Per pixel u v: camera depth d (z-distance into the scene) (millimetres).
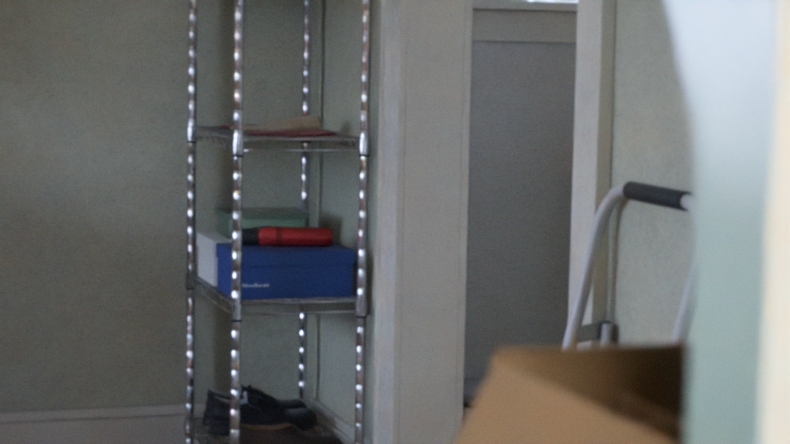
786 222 793
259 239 4579
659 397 1208
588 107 3258
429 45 4333
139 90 4915
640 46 3094
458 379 4448
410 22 4312
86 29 4853
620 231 3181
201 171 4993
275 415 4800
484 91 5232
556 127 5316
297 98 5058
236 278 4400
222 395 4885
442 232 4394
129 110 4912
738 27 816
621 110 3171
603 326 3190
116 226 4935
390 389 4411
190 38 4876
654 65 3044
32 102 4828
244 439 4538
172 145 4960
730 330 827
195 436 4885
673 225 2984
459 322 4433
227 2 4966
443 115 4363
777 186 790
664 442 934
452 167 4384
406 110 4332
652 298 3062
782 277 796
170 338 5015
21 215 4850
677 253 2971
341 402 4899
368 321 4648
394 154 4356
